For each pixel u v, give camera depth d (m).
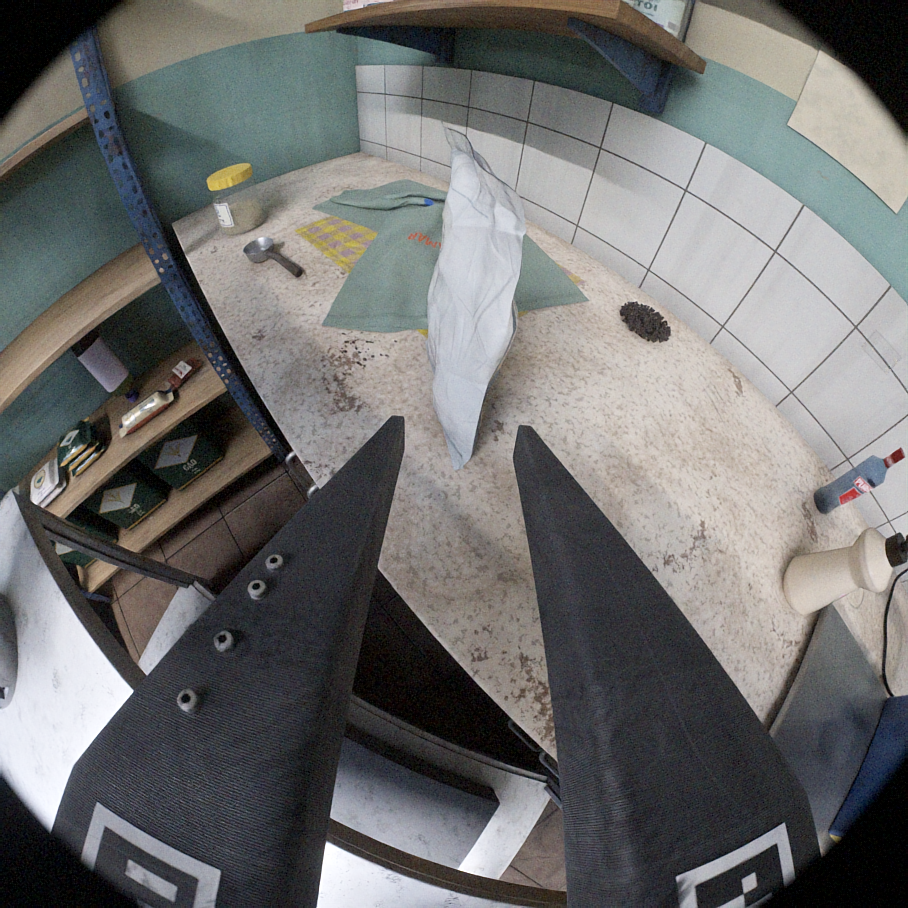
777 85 0.155
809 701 0.192
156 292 0.715
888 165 0.104
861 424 0.293
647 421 0.380
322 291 0.459
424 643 0.997
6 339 0.415
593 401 0.388
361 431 0.352
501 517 0.317
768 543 0.310
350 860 0.189
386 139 0.714
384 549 0.297
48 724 0.179
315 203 0.614
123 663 0.275
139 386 0.802
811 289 0.284
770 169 0.243
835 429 0.336
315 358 0.397
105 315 0.458
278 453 1.157
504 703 0.239
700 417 0.390
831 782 0.129
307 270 0.485
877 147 0.103
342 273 0.482
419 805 0.575
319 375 0.385
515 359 0.411
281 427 0.350
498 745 0.845
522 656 0.259
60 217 0.380
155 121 0.400
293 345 0.406
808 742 0.168
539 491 0.077
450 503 0.321
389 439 0.091
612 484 0.339
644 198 0.408
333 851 0.192
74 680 0.226
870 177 0.135
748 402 0.413
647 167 0.370
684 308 0.470
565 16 0.153
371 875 0.181
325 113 0.660
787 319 0.336
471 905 0.164
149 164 0.468
